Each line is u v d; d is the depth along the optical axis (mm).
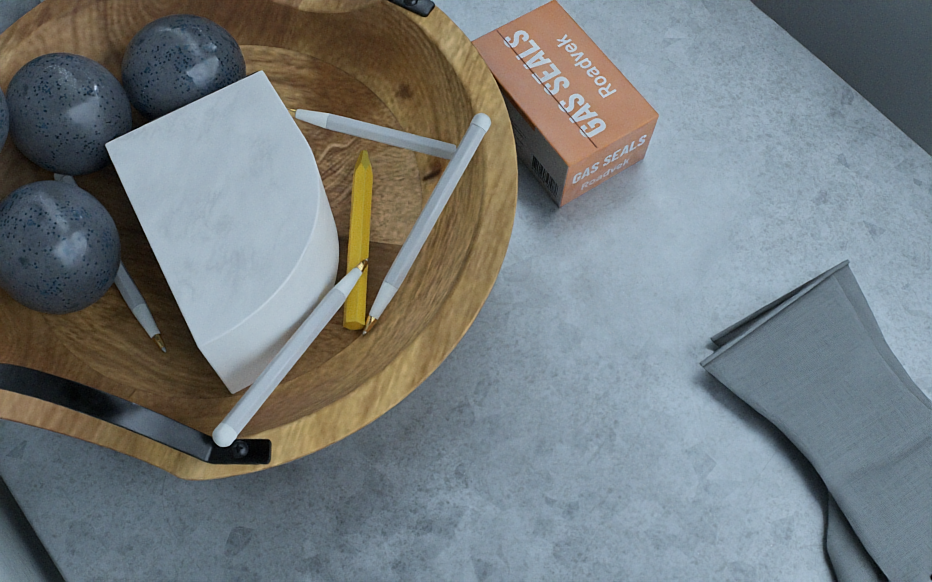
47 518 494
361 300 505
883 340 540
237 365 468
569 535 497
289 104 579
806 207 584
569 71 562
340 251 541
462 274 476
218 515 497
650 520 501
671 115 611
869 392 516
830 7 786
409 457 513
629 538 497
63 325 506
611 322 549
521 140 575
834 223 580
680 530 499
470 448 516
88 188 551
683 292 558
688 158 597
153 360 503
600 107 552
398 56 559
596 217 578
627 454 516
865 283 563
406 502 503
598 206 581
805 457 517
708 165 595
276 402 478
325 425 442
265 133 498
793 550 496
